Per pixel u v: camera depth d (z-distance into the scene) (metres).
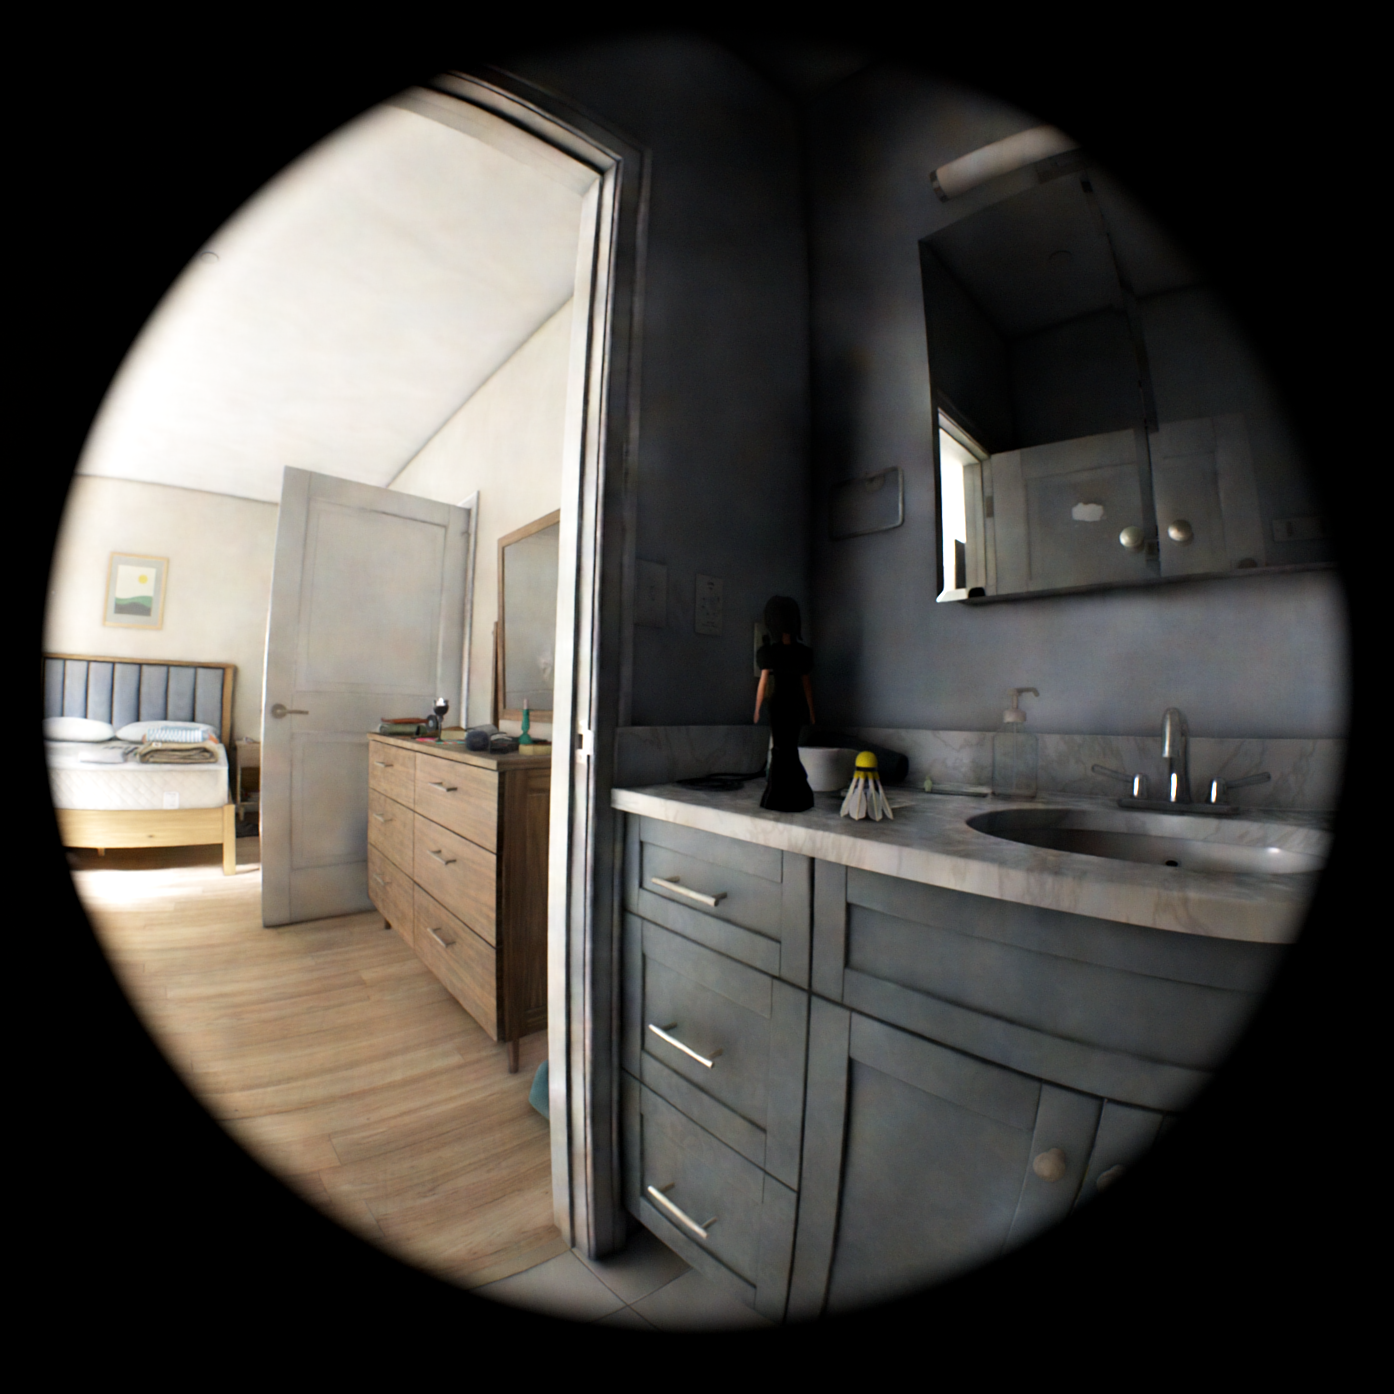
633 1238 0.920
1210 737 0.770
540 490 2.392
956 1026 0.521
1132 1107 0.399
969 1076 0.506
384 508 2.640
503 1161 1.104
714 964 0.765
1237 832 0.630
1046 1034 0.462
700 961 0.786
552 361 2.397
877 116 1.225
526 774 1.443
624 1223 0.899
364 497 2.572
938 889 0.548
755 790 0.931
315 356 2.632
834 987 0.626
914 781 1.087
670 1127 0.813
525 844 1.435
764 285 1.258
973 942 0.524
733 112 1.212
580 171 0.979
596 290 0.978
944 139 1.096
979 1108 0.495
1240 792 0.719
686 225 1.092
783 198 1.329
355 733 2.543
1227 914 0.356
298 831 2.346
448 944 1.556
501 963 1.383
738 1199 0.713
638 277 0.983
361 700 2.556
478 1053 1.512
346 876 2.474
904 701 1.151
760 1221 0.682
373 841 2.303
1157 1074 0.388
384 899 2.158
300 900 2.326
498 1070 1.441
